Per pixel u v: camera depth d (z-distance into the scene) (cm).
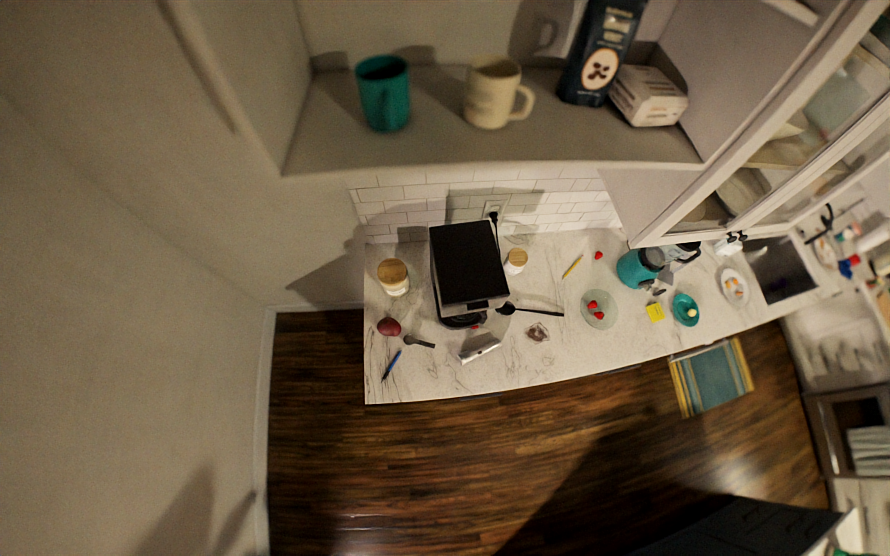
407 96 42.5
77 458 45.5
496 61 44.0
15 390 34.2
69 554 29.8
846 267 126.8
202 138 64.8
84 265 62.4
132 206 80.7
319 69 54.9
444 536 132.0
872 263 130.9
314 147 44.0
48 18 27.8
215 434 110.9
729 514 115.0
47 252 50.0
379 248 122.9
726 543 92.0
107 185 69.6
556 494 145.2
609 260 125.3
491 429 165.1
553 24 51.5
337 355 182.8
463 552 127.4
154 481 69.7
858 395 116.2
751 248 155.9
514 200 106.7
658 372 183.7
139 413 73.4
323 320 193.8
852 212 159.0
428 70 56.4
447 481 148.6
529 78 57.0
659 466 150.9
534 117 50.2
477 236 87.1
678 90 47.6
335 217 104.8
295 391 168.7
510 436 163.2
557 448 159.5
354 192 92.7
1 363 32.3
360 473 147.8
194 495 85.7
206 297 124.4
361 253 131.6
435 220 112.8
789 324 187.7
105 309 68.6
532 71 58.6
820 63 24.8
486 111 44.2
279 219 101.3
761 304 116.2
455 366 100.9
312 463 147.9
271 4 34.4
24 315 41.1
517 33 53.0
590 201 112.5
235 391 134.7
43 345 45.1
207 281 126.6
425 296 113.5
